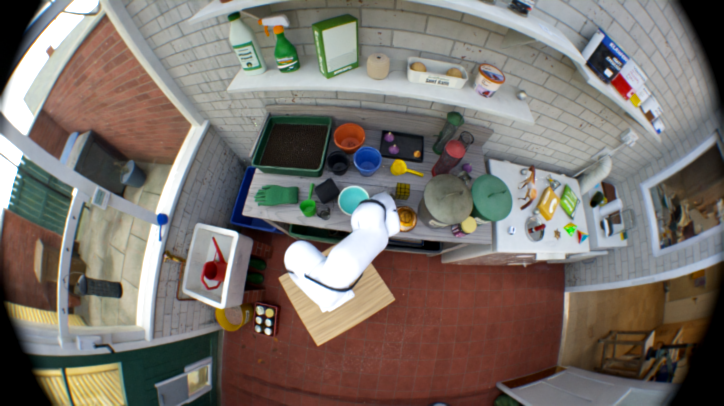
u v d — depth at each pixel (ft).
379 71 2.021
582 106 2.039
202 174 3.949
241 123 3.879
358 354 4.625
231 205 5.219
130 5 1.010
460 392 4.050
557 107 2.281
